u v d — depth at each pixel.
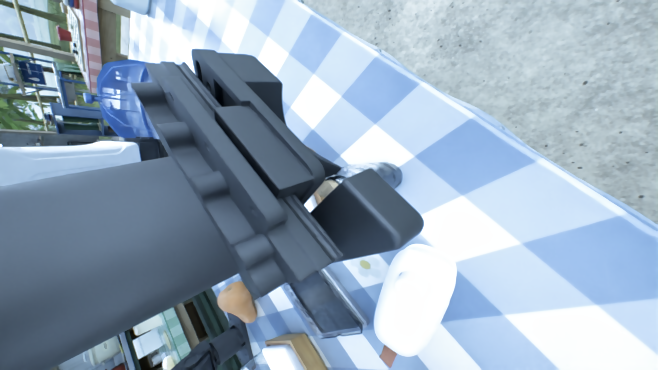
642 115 0.545
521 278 0.165
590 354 0.149
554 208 0.147
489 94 0.726
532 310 0.164
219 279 0.060
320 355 0.344
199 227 0.050
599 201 0.134
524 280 0.164
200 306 1.780
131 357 2.098
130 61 0.532
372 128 0.221
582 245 0.142
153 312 0.051
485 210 0.172
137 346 1.327
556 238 0.149
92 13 1.195
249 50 0.325
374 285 0.254
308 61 0.258
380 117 0.214
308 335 0.356
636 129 0.555
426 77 0.835
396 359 0.252
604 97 0.578
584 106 0.602
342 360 0.313
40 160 0.238
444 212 0.192
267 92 0.062
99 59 1.386
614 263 0.135
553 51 0.620
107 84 0.510
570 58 0.603
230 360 1.565
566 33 0.600
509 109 0.701
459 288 0.195
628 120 0.560
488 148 0.164
